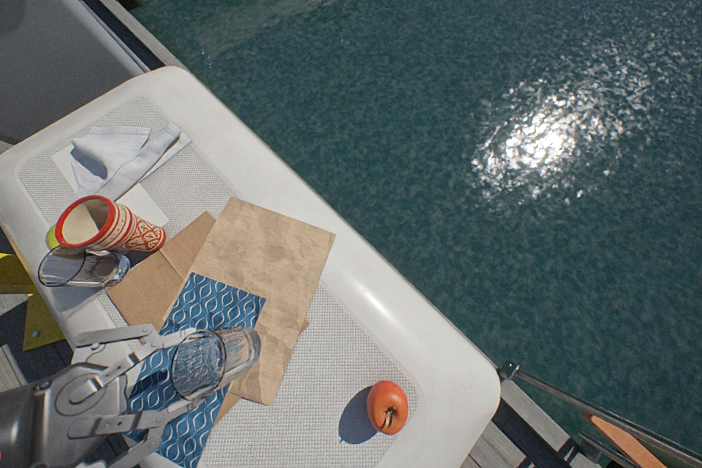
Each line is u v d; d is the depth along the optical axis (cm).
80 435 20.0
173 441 34.8
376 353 38.8
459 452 37.8
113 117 52.5
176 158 49.6
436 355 39.8
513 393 84.1
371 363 38.3
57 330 92.9
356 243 49.5
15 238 46.2
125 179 45.1
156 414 23.4
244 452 34.5
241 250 43.3
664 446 43.5
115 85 71.8
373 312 41.3
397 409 31.9
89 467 20.3
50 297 43.0
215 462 34.1
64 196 46.5
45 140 50.6
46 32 55.6
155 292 40.8
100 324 39.7
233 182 48.2
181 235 44.0
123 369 23.2
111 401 22.3
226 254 43.0
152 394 36.5
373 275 45.5
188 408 25.2
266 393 36.5
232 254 43.0
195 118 53.7
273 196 48.1
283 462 34.2
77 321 40.2
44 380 20.9
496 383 42.4
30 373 89.3
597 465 78.1
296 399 36.6
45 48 57.2
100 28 62.4
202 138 51.7
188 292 40.7
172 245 43.4
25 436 17.8
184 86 59.5
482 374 41.7
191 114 54.1
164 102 54.5
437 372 38.7
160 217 45.4
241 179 48.8
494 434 85.9
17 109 60.9
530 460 83.8
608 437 57.0
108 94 55.4
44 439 19.4
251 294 40.8
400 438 35.4
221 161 49.9
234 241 43.8
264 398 36.4
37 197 46.3
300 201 50.3
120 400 22.6
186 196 46.9
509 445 85.0
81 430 20.1
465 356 42.5
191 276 41.5
